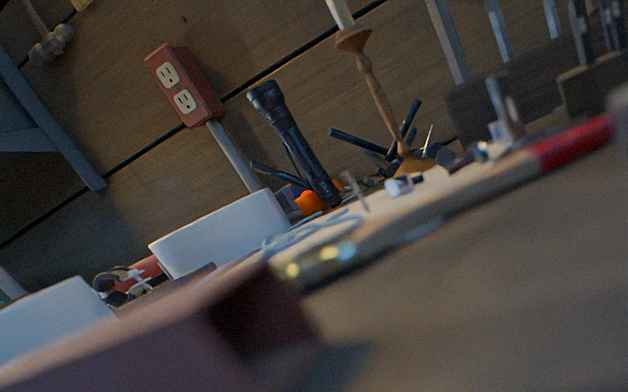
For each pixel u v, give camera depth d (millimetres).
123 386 106
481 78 417
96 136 760
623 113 140
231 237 469
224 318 127
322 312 154
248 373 126
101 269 940
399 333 109
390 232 191
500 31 409
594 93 284
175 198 807
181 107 661
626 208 118
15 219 899
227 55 649
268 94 448
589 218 123
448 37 413
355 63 628
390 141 684
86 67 692
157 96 702
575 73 279
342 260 181
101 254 916
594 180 155
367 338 115
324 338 124
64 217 875
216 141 730
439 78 621
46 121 735
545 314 86
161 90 695
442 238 173
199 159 754
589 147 194
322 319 146
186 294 103
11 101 713
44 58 668
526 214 153
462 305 107
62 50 668
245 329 128
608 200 130
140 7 628
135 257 905
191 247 460
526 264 113
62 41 654
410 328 108
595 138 193
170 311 88
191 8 619
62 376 109
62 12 647
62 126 759
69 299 319
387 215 203
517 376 73
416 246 179
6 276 687
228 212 463
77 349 102
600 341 71
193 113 665
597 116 285
